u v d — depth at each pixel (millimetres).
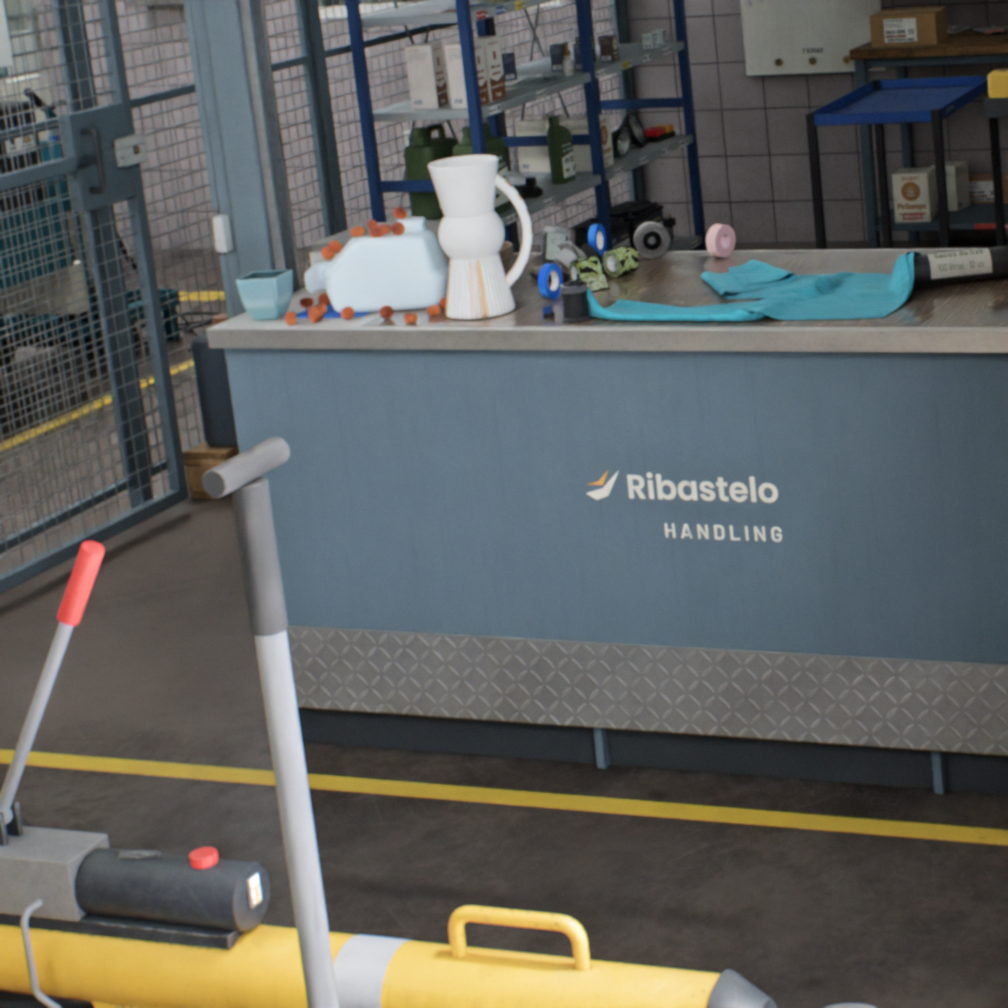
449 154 7828
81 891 3137
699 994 2858
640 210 8988
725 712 4419
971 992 3617
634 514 4387
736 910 3947
